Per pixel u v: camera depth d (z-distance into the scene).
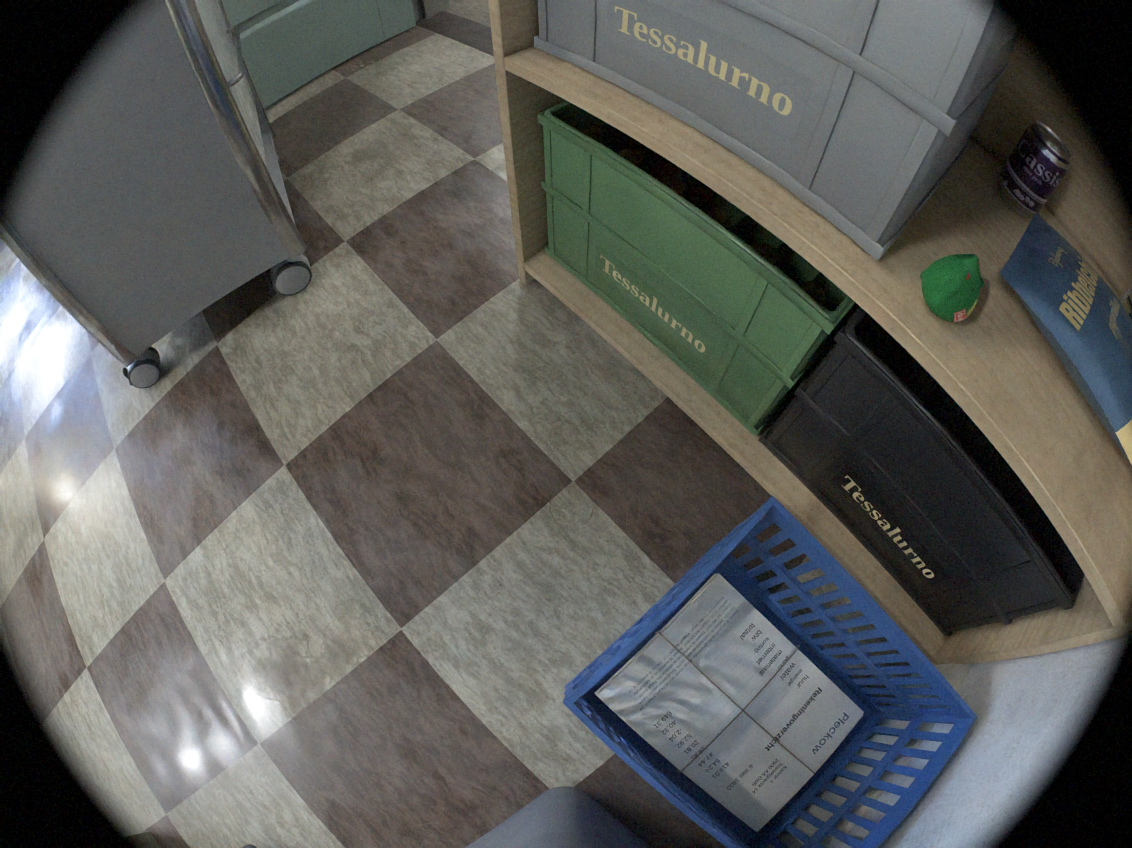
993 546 0.425
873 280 0.366
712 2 0.307
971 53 0.184
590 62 0.452
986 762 0.331
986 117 0.432
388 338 0.838
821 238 0.381
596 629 0.669
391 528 0.721
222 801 0.541
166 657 0.628
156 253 0.619
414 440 0.771
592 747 0.607
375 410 0.789
